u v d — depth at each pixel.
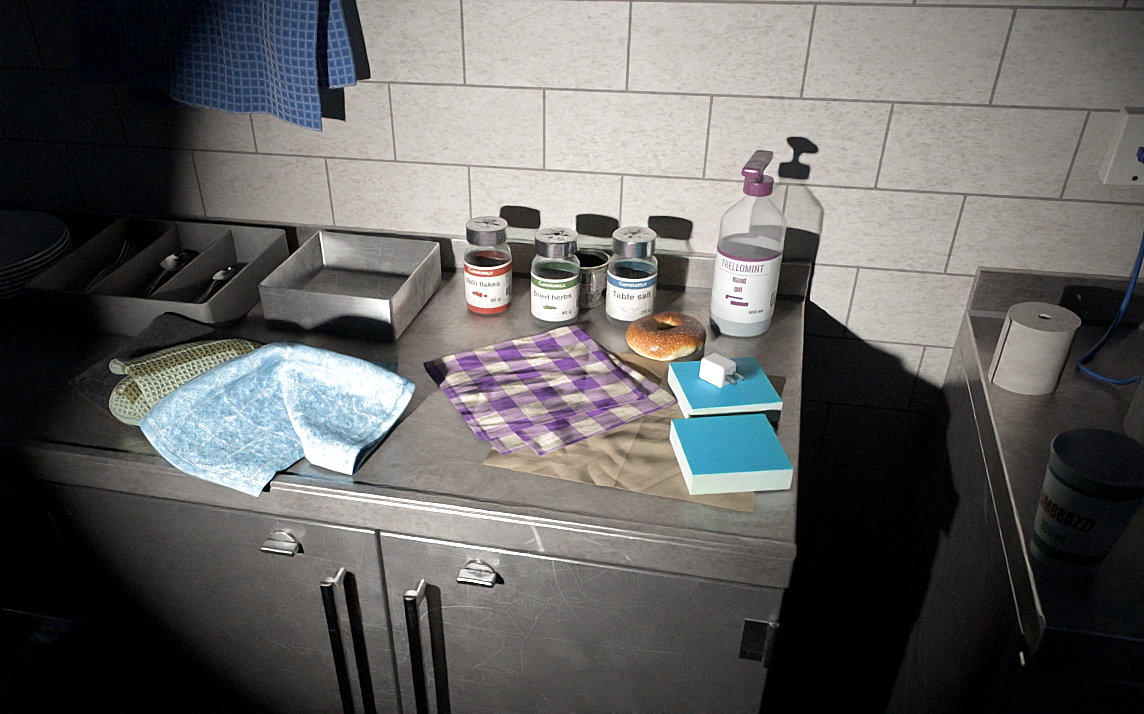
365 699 1.229
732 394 1.088
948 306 1.294
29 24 1.390
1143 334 1.219
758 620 0.985
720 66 1.191
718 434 1.026
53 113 1.465
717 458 0.992
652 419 1.097
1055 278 1.223
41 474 1.108
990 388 1.131
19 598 1.291
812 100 1.188
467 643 1.117
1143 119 1.085
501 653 1.113
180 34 1.247
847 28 1.133
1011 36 1.096
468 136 1.324
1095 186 1.164
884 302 1.313
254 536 1.102
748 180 1.153
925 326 1.318
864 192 1.236
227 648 1.239
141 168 1.483
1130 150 1.107
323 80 1.277
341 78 1.269
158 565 1.176
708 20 1.165
